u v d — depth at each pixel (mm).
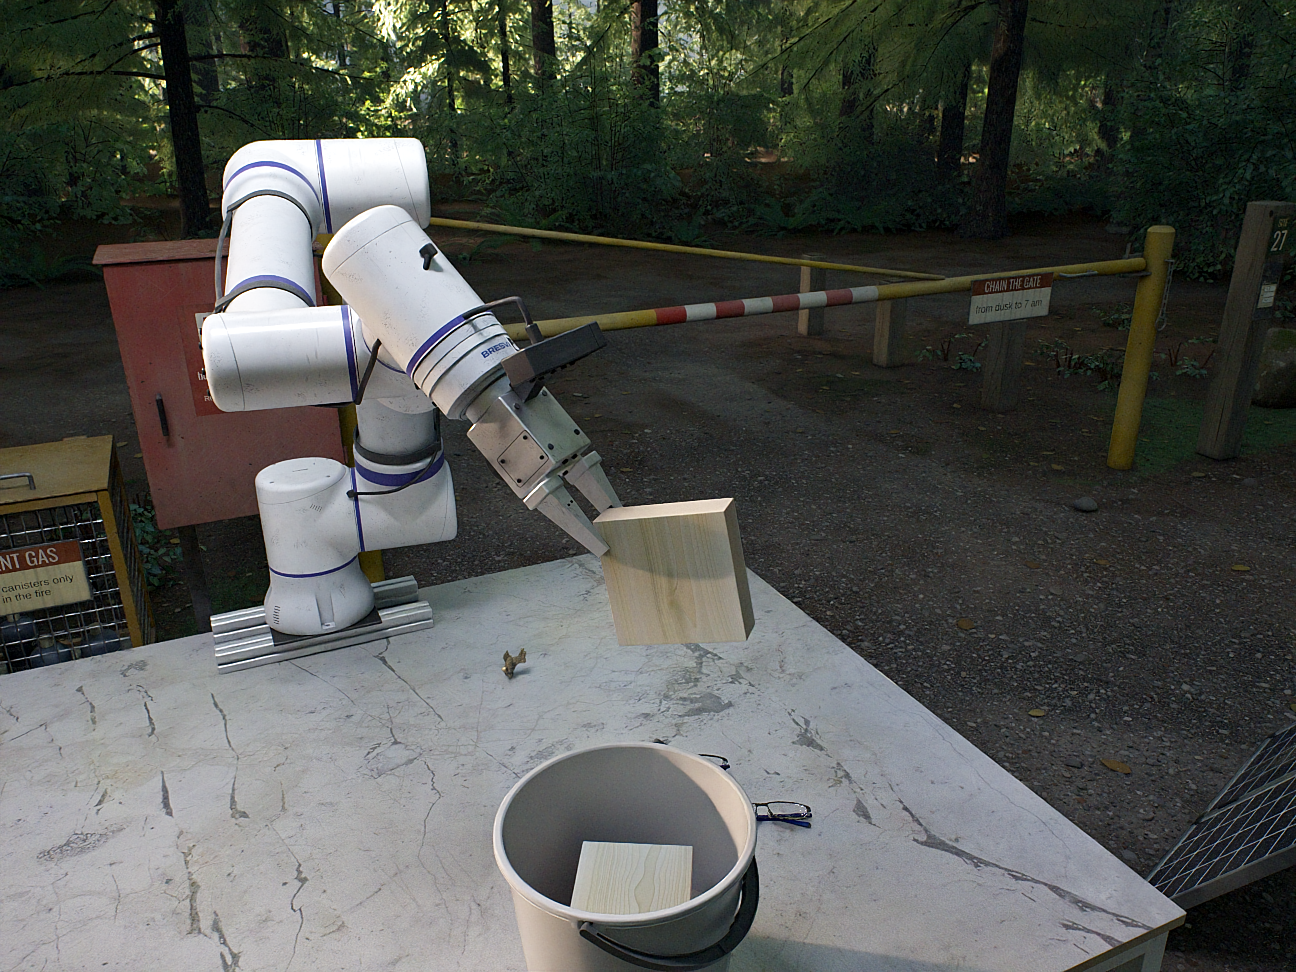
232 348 984
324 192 1450
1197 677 3198
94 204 14246
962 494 4634
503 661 1831
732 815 1128
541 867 1175
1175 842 2511
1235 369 4824
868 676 1773
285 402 1027
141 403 2669
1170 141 8839
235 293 1069
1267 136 8523
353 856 1372
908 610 3612
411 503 1806
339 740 1615
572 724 1648
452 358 913
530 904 998
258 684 1769
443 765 1553
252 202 1298
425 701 1714
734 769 1536
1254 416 5627
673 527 908
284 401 1024
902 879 1322
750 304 3739
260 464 2850
